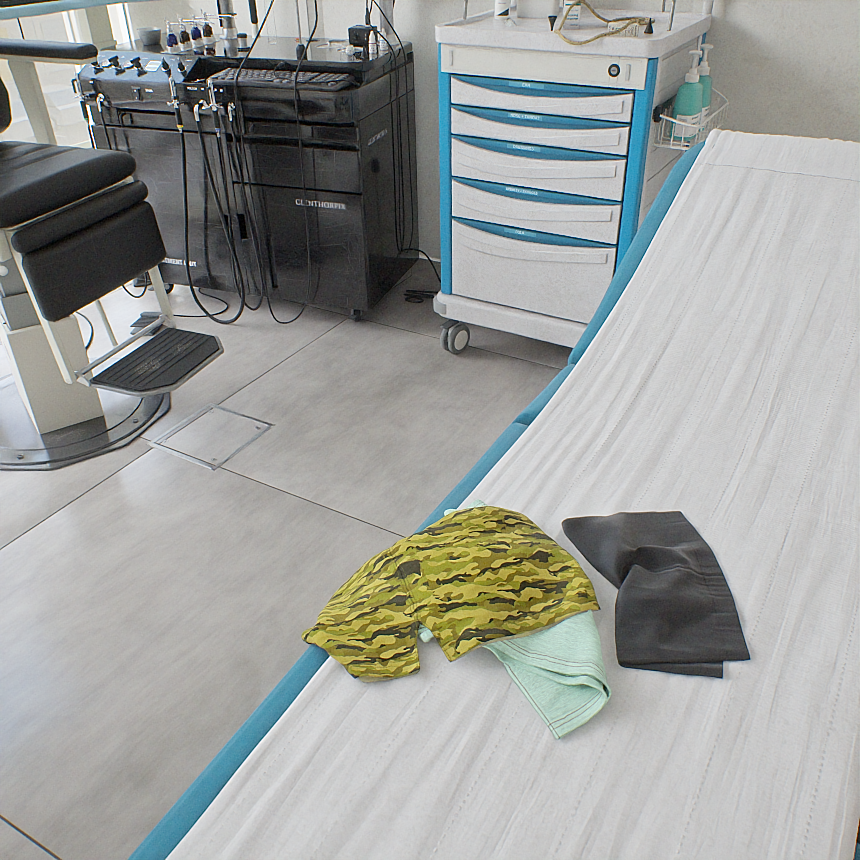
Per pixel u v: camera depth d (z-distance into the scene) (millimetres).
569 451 1158
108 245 2082
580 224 2285
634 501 1058
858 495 1063
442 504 1083
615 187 2185
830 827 699
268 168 2648
